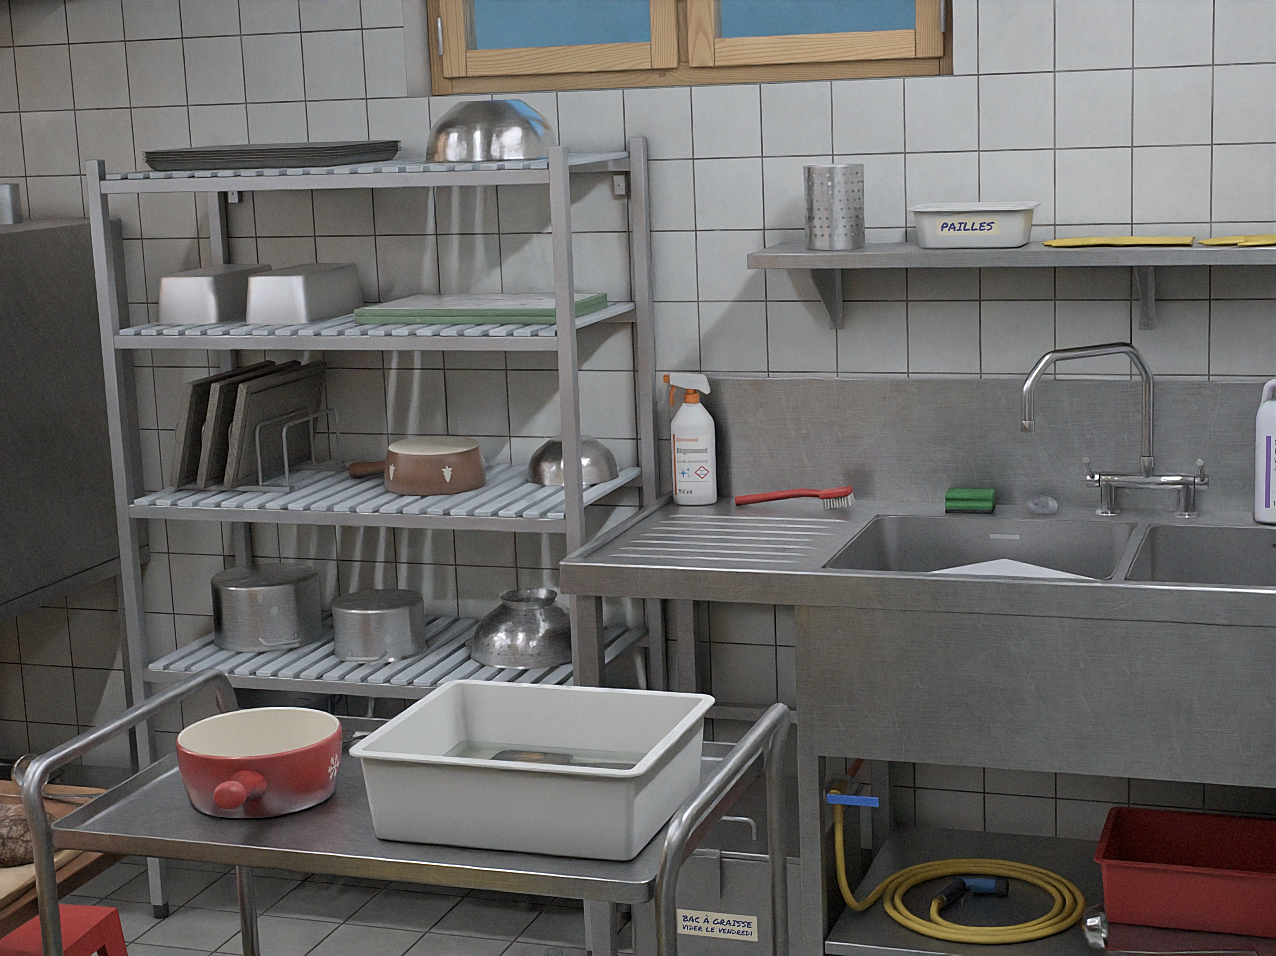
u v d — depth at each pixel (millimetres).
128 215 4780
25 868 2754
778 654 4463
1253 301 4002
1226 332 4029
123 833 2616
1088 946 3757
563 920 4418
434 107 4481
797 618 3719
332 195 4600
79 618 5040
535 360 4517
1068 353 3901
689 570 3738
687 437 4311
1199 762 3505
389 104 4513
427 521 4120
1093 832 4309
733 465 4400
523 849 2486
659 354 4420
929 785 4407
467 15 4552
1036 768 3600
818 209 4166
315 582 4535
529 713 2768
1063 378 4149
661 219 4361
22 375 4446
